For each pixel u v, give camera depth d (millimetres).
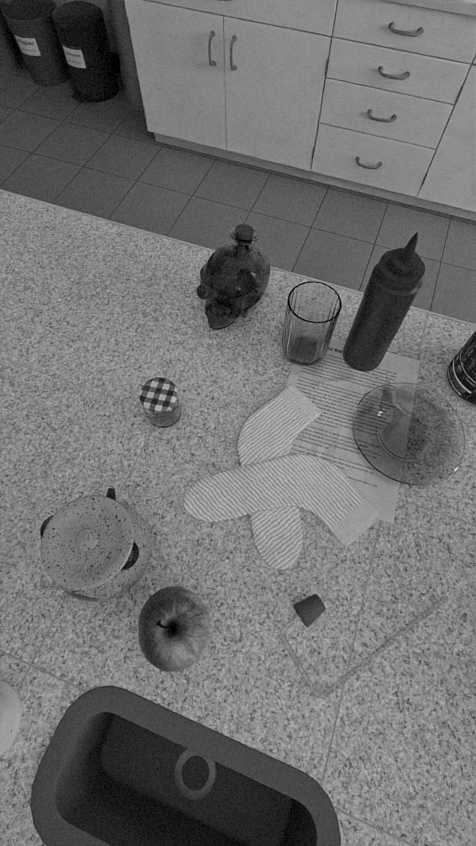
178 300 645
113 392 572
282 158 2038
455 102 1629
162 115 2070
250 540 488
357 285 1829
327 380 584
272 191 2097
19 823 376
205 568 474
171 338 614
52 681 424
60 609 453
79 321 625
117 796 447
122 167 2165
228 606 457
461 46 1474
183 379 583
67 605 455
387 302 467
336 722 412
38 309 634
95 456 531
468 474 527
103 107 2401
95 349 603
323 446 540
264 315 635
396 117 1722
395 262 441
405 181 1924
